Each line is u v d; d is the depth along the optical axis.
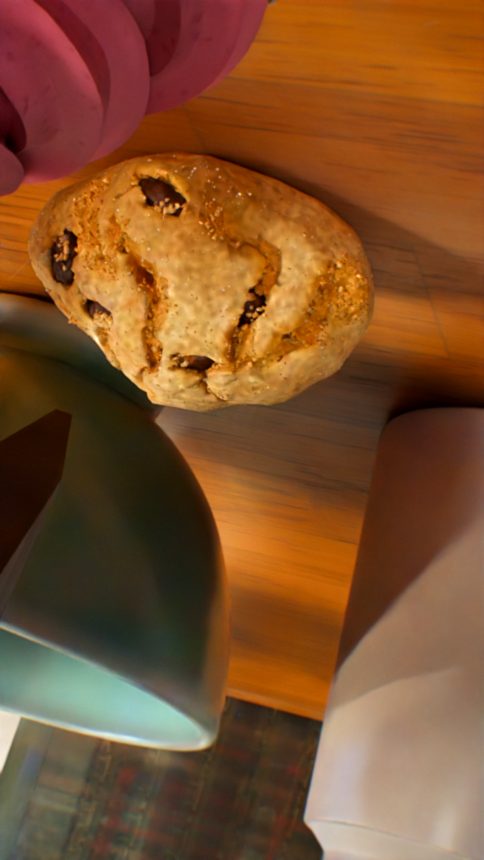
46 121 0.146
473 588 0.312
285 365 0.259
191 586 0.322
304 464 0.393
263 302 0.258
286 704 0.672
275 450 0.390
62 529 0.305
